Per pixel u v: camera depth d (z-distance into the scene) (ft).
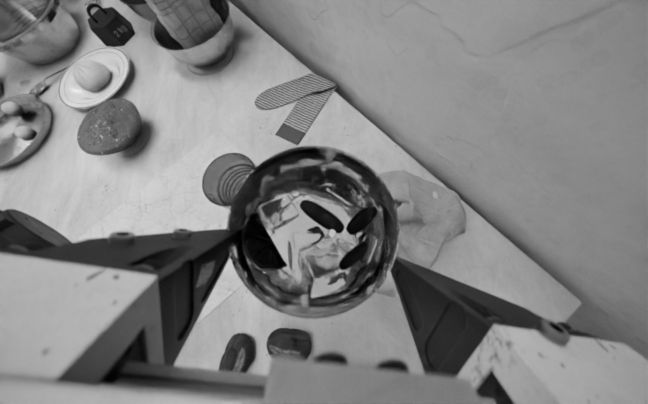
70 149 1.610
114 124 1.386
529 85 0.660
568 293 1.034
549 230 0.973
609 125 0.581
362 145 1.367
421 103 1.053
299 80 1.555
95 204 1.452
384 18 0.893
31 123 1.714
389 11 0.855
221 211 1.333
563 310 1.018
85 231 1.403
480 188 1.136
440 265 1.127
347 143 1.382
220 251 0.282
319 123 1.446
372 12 0.919
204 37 1.488
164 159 1.496
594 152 0.648
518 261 1.094
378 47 1.024
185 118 1.578
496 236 1.138
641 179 0.606
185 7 1.289
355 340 1.072
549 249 1.050
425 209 1.200
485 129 0.879
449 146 1.104
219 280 1.216
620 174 0.635
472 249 1.132
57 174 1.557
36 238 0.581
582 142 0.654
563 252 0.996
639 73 0.484
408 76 1.002
